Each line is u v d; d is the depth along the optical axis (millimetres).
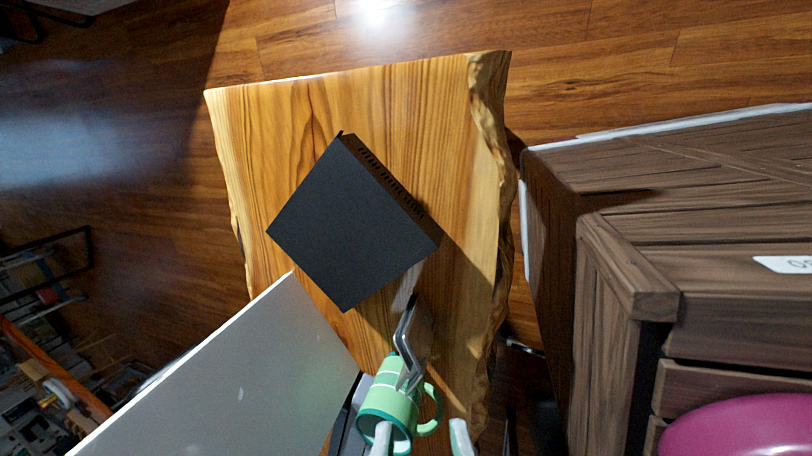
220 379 319
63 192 2273
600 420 291
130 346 3219
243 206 441
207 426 292
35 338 3845
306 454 364
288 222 357
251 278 512
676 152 474
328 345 463
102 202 2110
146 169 1745
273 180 396
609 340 247
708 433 194
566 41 792
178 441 270
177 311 2403
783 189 282
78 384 1637
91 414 1692
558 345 499
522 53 839
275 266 473
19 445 3679
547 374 1266
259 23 1097
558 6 769
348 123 320
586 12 754
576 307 351
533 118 896
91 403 1614
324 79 309
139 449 247
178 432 272
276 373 374
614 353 238
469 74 258
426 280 370
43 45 1621
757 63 682
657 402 222
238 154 400
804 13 628
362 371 504
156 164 1689
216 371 318
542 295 652
